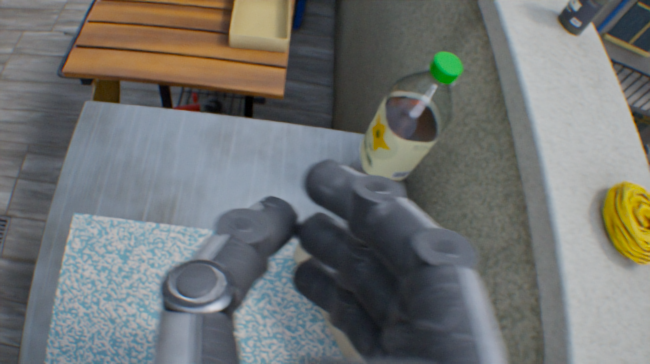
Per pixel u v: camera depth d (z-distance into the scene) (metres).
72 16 1.647
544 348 0.327
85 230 0.538
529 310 0.385
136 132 0.618
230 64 0.694
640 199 0.345
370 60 1.161
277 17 0.760
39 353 0.456
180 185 0.598
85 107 0.616
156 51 0.679
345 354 0.526
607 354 0.298
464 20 0.594
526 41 0.443
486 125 0.514
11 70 1.471
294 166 0.650
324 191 0.175
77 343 0.475
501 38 0.453
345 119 1.422
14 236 1.220
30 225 1.250
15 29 1.558
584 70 0.451
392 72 0.942
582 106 0.419
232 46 0.708
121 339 0.492
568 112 0.408
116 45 0.665
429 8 0.742
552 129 0.389
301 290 0.211
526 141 0.396
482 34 0.537
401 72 0.877
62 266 0.510
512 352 0.399
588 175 0.376
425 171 0.698
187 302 0.138
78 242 0.529
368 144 0.577
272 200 0.202
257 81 0.691
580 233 0.343
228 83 0.677
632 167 0.400
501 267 0.447
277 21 0.756
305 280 0.209
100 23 0.679
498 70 0.458
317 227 0.193
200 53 0.692
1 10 1.586
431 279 0.127
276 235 0.189
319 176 0.177
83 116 0.609
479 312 0.115
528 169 0.388
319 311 0.564
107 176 0.579
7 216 1.245
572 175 0.370
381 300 0.163
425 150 0.532
